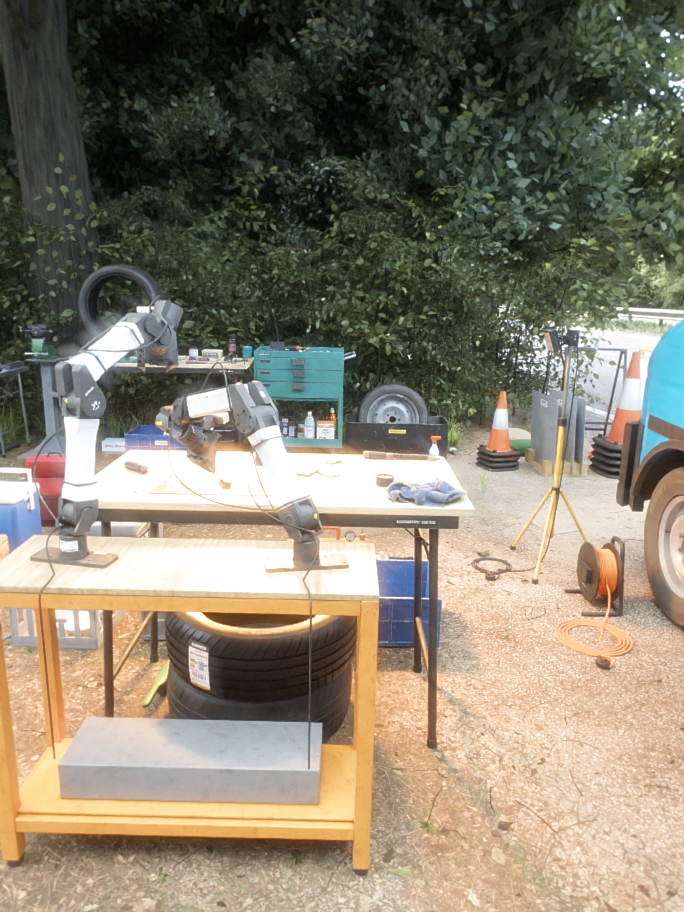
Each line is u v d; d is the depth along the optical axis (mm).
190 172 8593
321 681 2024
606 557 3040
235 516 1872
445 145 7104
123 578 1523
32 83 5820
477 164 7056
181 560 1631
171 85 8553
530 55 7320
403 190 7511
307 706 2035
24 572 1543
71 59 7700
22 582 1491
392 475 2075
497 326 6753
